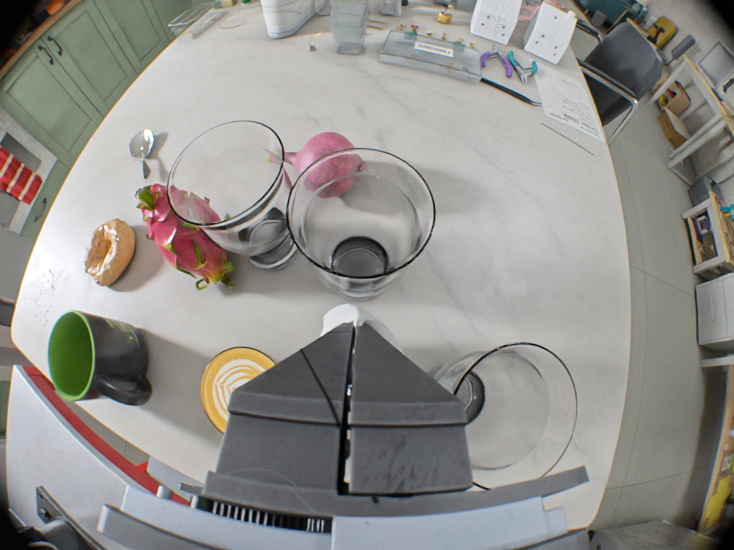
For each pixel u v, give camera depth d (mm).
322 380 68
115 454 250
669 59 1619
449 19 463
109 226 273
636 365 1052
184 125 355
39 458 190
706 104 1275
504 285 312
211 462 240
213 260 262
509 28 424
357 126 362
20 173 642
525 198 348
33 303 260
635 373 1040
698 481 833
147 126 355
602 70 829
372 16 465
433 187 341
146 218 217
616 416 273
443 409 57
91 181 323
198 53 415
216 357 200
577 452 260
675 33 1372
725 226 989
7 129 501
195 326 279
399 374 75
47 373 236
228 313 285
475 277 312
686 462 885
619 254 338
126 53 1037
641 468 897
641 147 1519
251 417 54
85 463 208
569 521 233
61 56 622
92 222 303
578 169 375
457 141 366
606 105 810
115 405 242
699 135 1162
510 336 296
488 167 357
